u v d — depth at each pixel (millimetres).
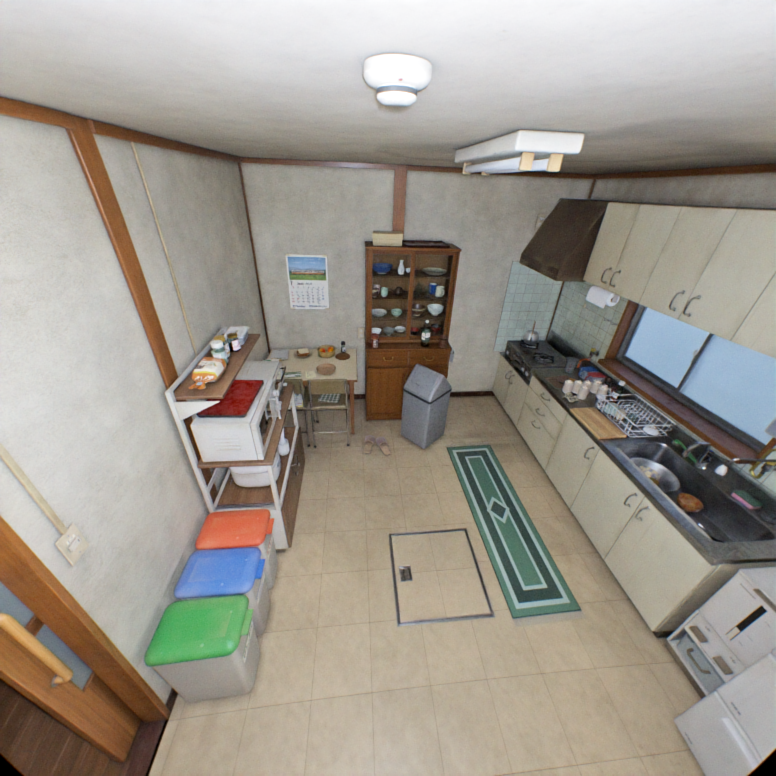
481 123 935
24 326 1002
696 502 2138
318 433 3398
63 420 1122
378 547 2527
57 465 1100
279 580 2290
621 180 2900
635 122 864
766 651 1543
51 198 1102
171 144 1767
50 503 1076
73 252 1175
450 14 361
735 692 1441
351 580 2307
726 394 2196
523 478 3182
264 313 3583
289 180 2976
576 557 2509
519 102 699
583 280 2886
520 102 698
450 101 711
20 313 992
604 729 1731
